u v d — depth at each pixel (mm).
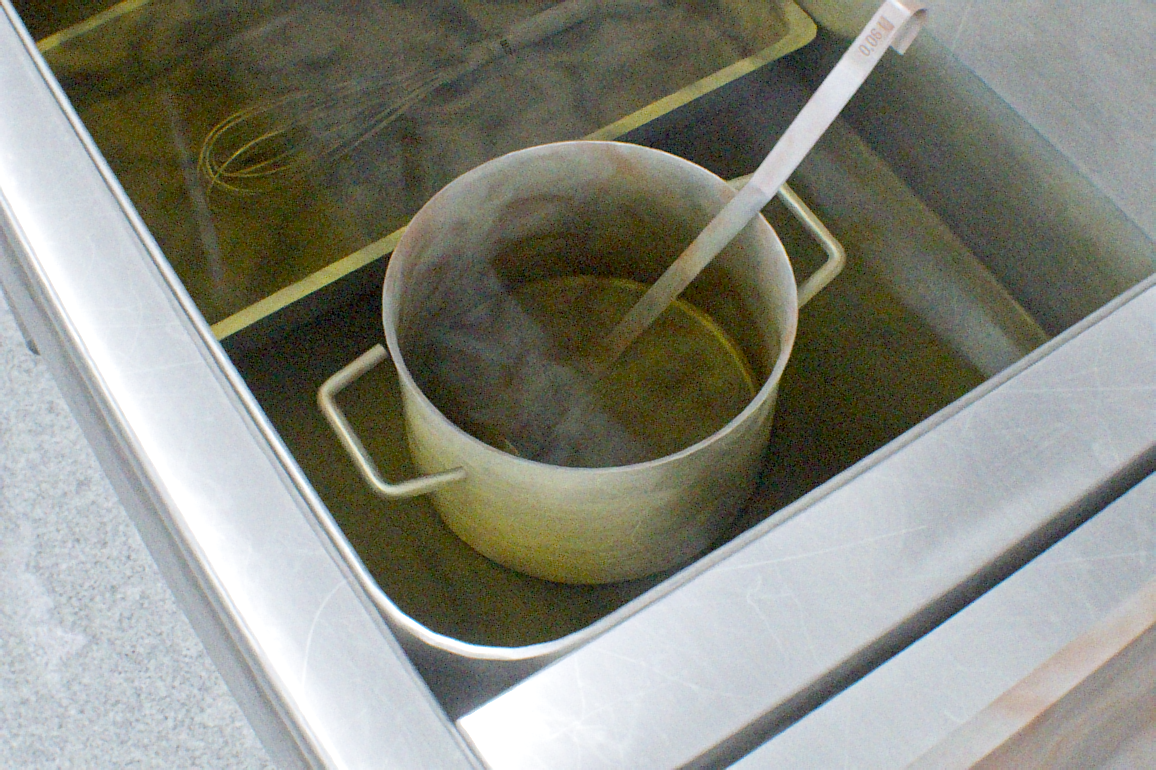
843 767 566
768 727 596
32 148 731
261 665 587
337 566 610
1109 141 959
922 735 572
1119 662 495
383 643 592
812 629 597
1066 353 670
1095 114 959
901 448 647
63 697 1530
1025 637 595
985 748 464
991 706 472
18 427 1709
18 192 715
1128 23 896
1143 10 879
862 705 579
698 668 588
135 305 679
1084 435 646
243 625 595
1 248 957
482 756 568
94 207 710
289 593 603
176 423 645
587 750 569
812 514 625
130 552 1625
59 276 688
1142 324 679
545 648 593
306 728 573
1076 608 601
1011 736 467
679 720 576
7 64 764
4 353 1765
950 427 648
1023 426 648
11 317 1794
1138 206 963
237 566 609
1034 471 636
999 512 626
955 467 637
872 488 632
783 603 603
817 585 607
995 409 653
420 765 565
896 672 587
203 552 612
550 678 585
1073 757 528
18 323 1701
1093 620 598
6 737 1503
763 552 615
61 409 1723
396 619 599
